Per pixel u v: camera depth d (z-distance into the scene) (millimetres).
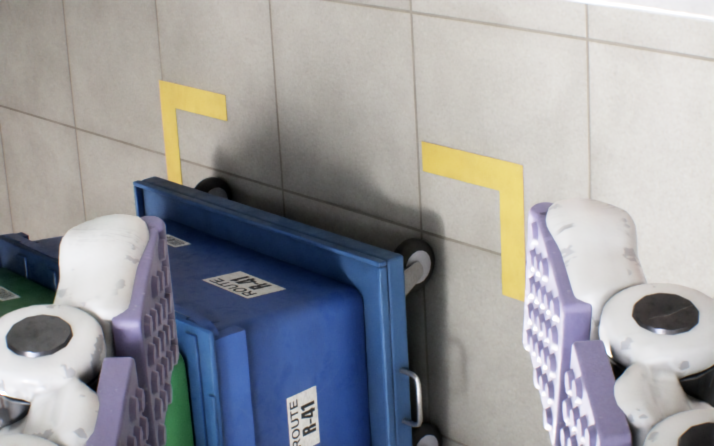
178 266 2302
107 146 2943
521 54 2055
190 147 2721
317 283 2231
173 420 2020
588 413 164
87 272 187
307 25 2387
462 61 2144
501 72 2092
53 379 169
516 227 2141
